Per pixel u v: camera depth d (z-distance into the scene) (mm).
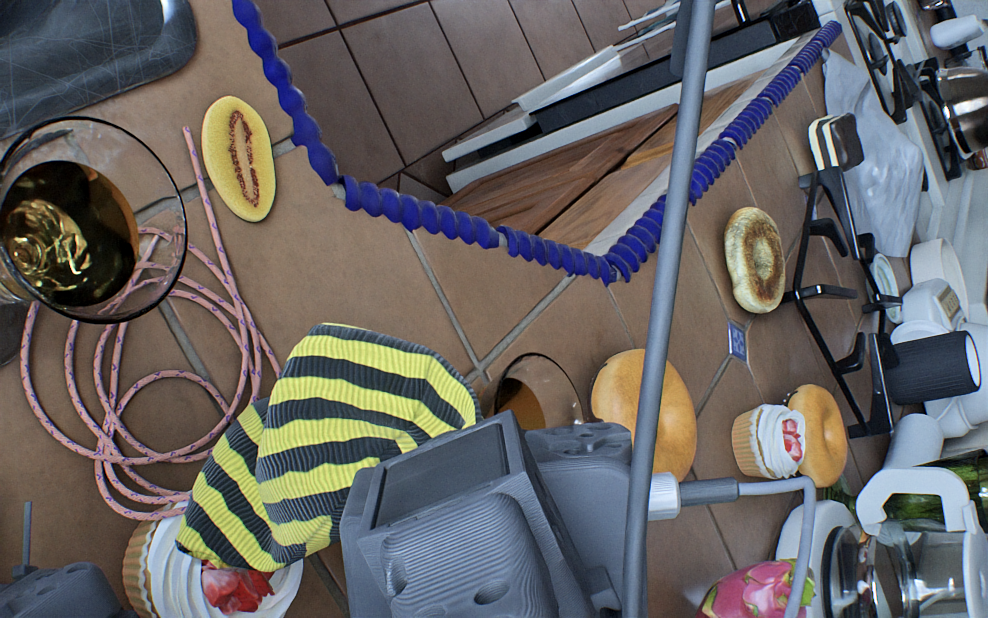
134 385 377
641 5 3059
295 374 294
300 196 476
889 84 1760
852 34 1520
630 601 133
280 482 288
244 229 443
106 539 354
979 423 1377
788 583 622
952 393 1148
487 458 160
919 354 1160
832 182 1055
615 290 700
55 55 378
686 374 759
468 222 573
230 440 345
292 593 362
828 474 857
